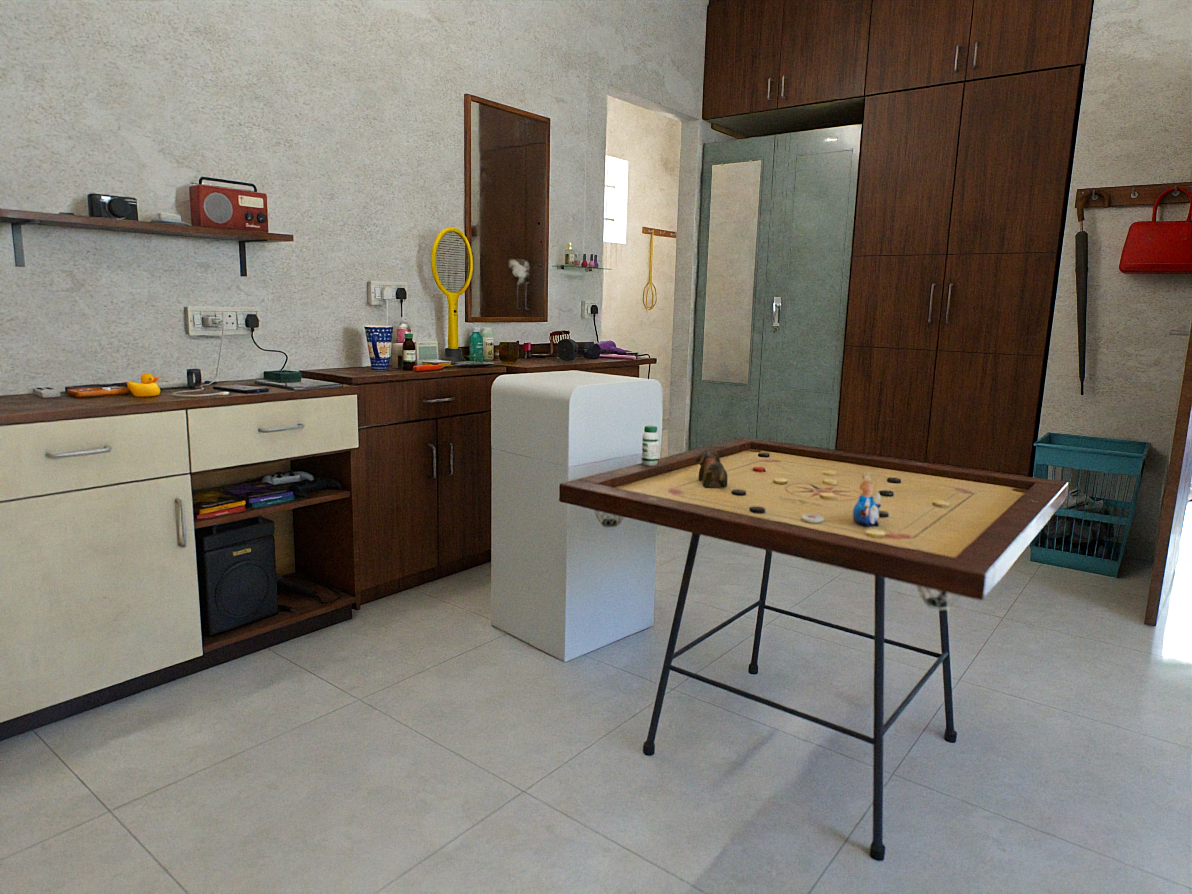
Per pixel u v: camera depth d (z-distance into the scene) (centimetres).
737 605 276.0
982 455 372.4
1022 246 351.1
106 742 183.1
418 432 271.8
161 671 209.8
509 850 150.3
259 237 232.9
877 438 402.8
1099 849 154.6
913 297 383.1
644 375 629.7
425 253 303.0
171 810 159.6
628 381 230.9
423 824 157.1
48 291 207.1
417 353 293.7
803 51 402.1
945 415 380.6
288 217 257.1
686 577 176.4
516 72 328.2
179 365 235.9
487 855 148.8
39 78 199.7
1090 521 349.5
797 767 179.6
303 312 265.7
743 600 280.8
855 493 176.1
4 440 170.7
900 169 379.6
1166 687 222.8
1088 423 345.3
